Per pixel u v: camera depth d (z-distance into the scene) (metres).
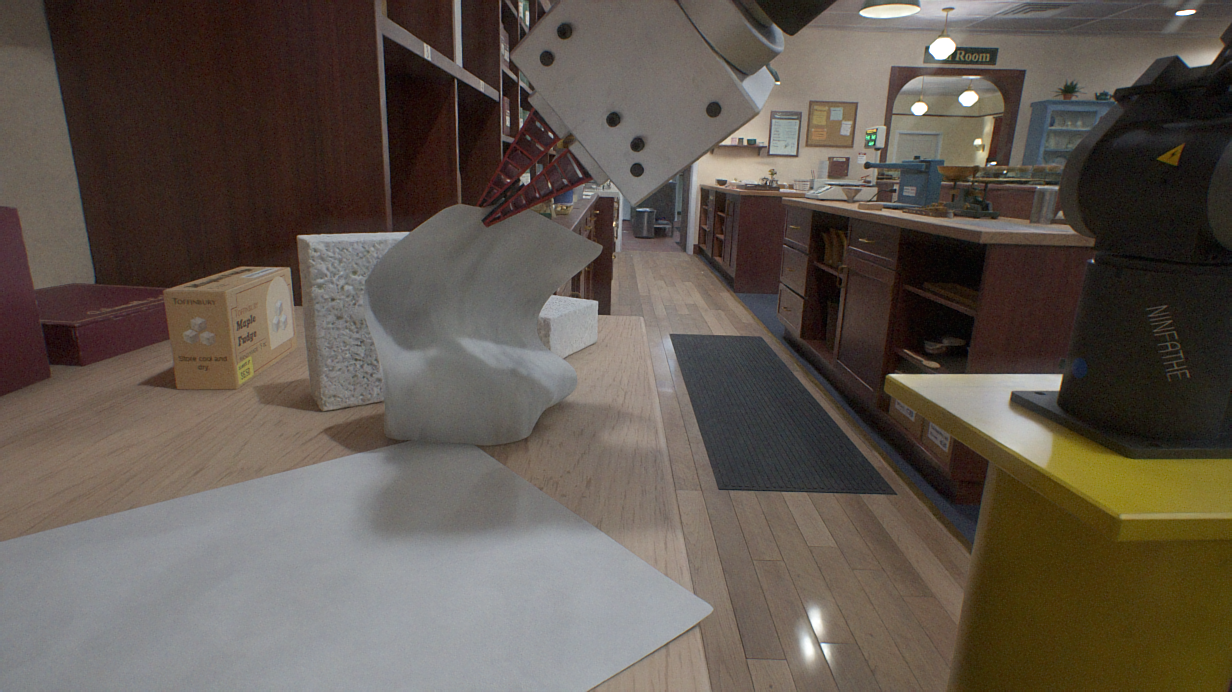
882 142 3.744
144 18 0.701
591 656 0.214
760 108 0.266
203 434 0.378
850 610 1.631
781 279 4.303
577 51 0.274
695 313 5.030
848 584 1.735
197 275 0.770
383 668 0.206
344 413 0.416
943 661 1.469
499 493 0.318
